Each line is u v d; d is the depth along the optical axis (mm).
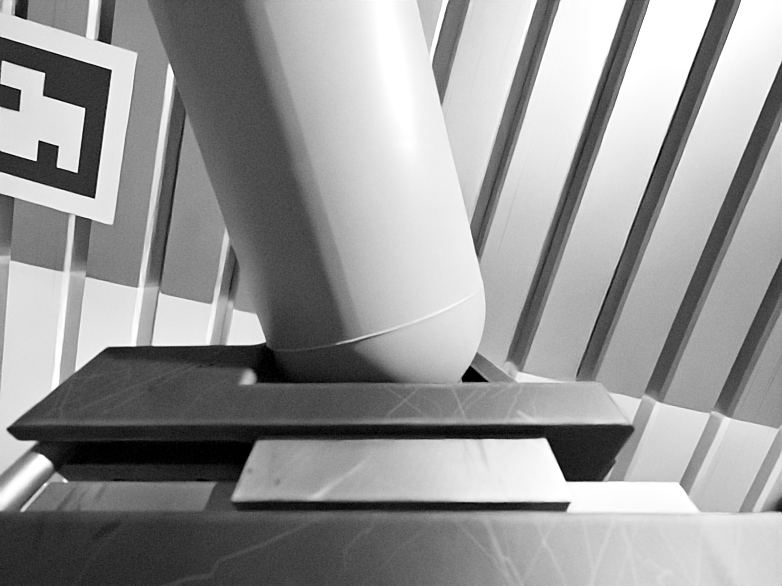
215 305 145
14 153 135
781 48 125
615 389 148
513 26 125
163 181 140
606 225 137
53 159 135
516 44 126
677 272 139
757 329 147
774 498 156
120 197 137
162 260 154
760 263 138
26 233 140
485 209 148
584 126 142
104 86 130
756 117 129
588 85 128
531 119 131
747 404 149
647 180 134
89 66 129
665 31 125
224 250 141
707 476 155
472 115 131
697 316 143
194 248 140
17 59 129
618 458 163
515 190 135
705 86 128
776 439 157
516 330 157
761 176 133
